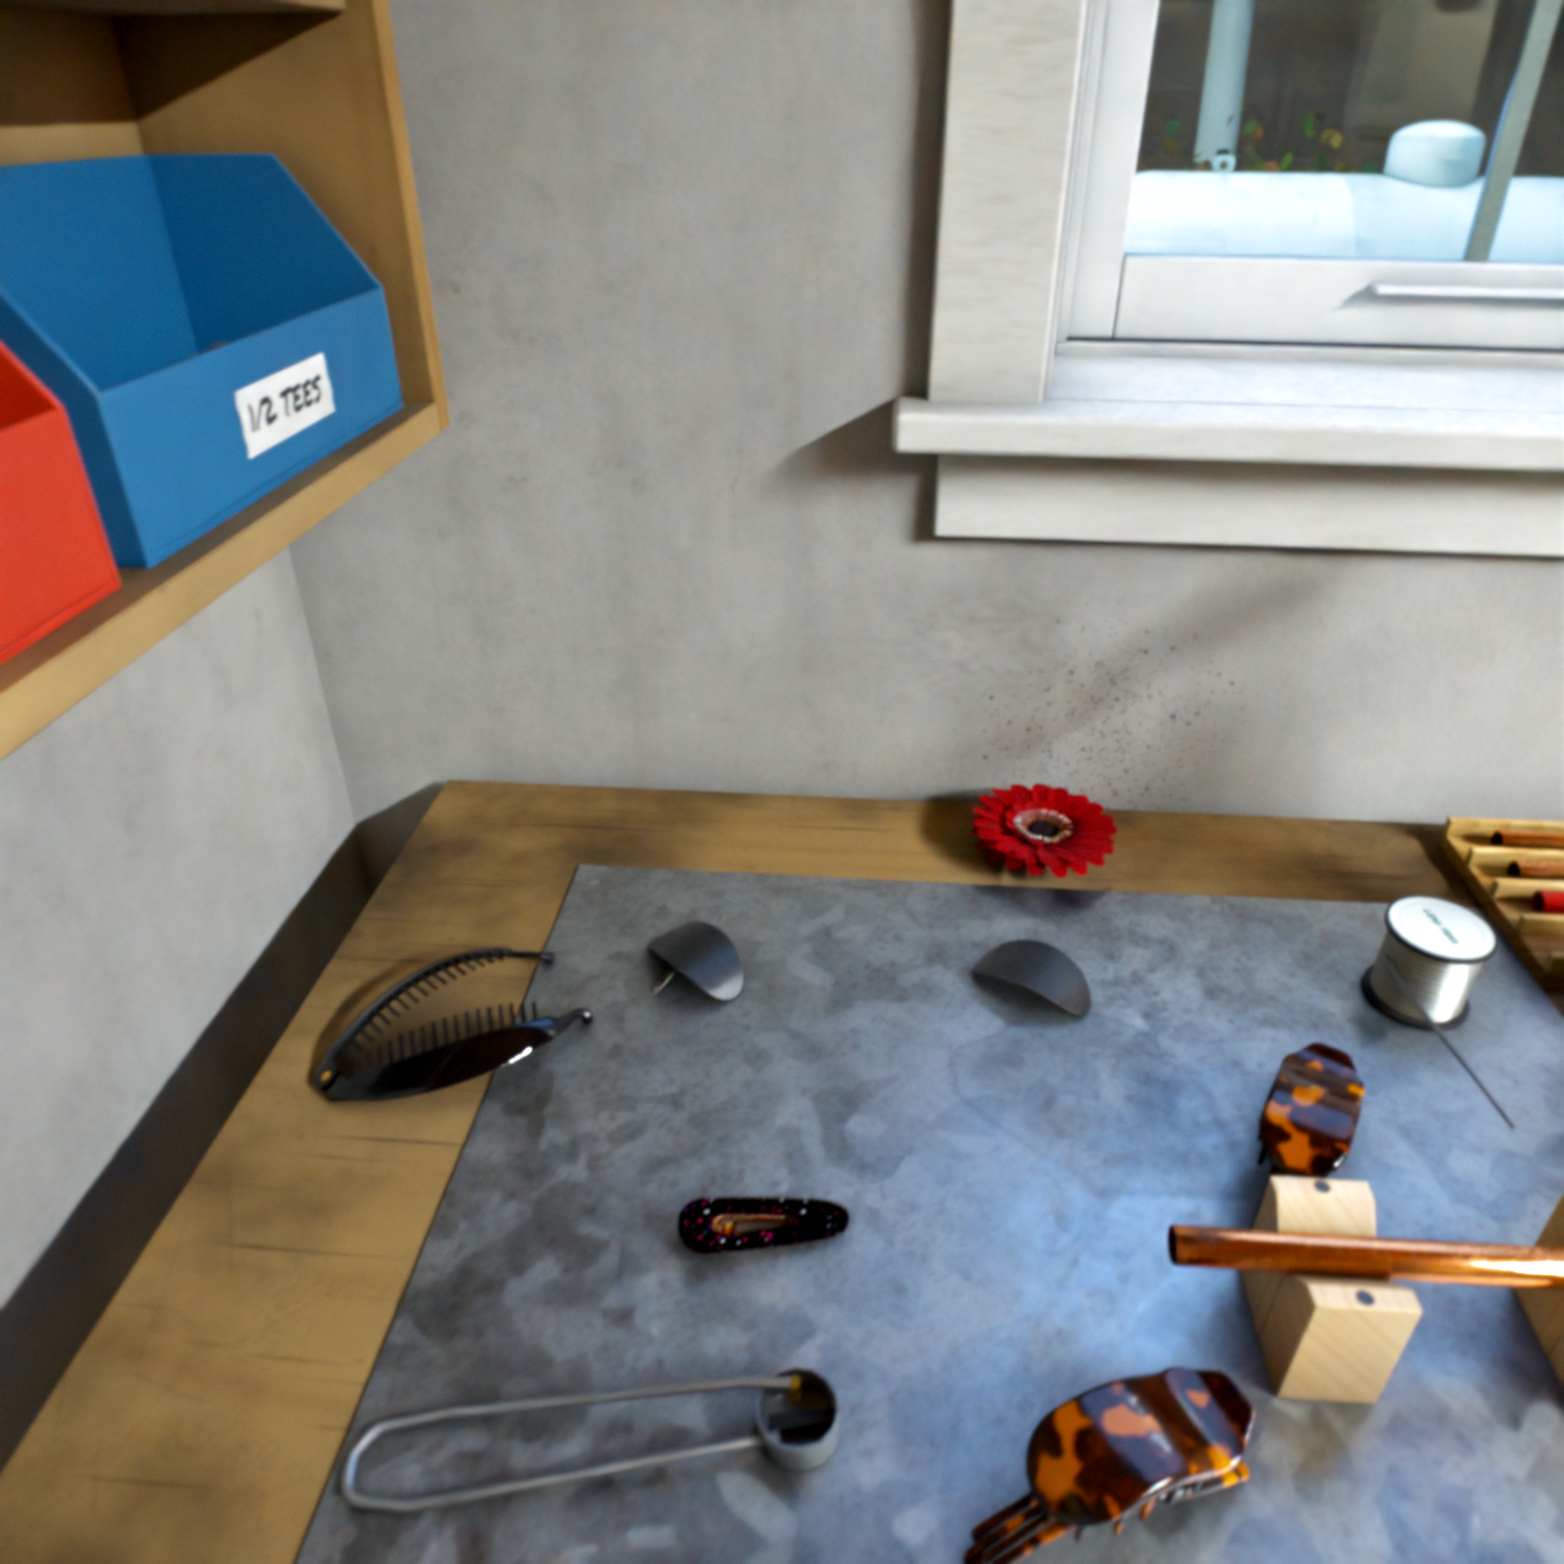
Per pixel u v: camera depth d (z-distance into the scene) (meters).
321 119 0.580
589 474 0.738
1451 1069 0.601
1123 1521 0.383
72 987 0.584
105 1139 0.614
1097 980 0.663
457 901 0.730
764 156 0.632
